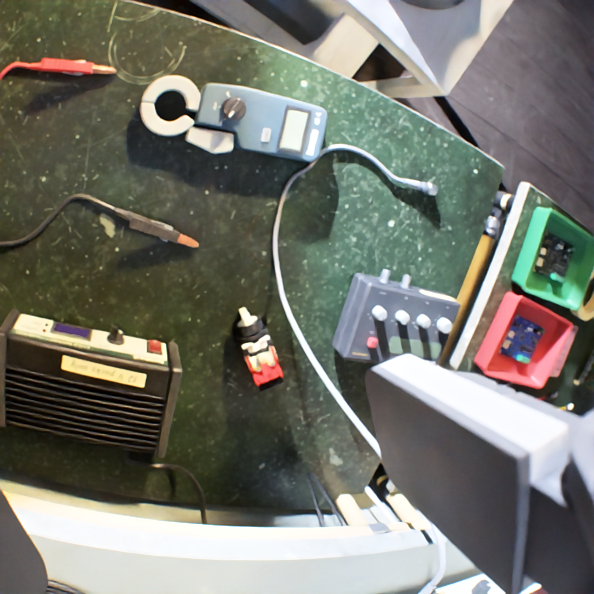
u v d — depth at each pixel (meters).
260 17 0.912
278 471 0.625
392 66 1.217
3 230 0.387
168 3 0.943
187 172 0.441
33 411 0.398
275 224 0.490
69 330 0.421
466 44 0.623
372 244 0.545
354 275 0.542
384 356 0.552
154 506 0.582
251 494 0.625
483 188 0.574
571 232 0.667
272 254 0.506
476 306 0.663
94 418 0.425
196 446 0.562
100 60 0.364
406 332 0.551
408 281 0.546
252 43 0.412
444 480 0.050
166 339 0.497
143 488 0.558
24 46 0.324
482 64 1.308
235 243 0.487
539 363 0.749
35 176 0.382
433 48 0.609
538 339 0.721
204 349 0.518
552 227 0.644
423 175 0.535
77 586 0.183
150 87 0.377
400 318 0.526
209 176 0.451
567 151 1.577
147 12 0.361
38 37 0.327
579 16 1.364
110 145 0.402
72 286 0.437
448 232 0.578
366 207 0.524
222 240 0.480
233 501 0.619
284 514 0.676
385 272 0.531
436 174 0.541
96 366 0.408
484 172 0.565
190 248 0.471
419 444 0.055
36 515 0.174
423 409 0.052
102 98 0.381
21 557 0.051
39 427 0.402
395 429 0.063
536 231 0.610
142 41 0.372
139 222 0.415
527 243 0.625
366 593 0.271
